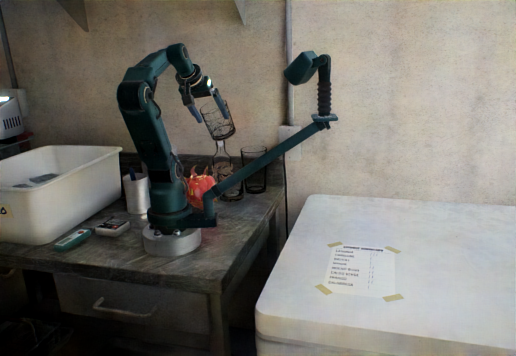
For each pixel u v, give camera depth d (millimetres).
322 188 1500
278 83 1426
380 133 1388
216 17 1413
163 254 1041
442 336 734
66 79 1640
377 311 803
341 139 1428
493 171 1332
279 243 1555
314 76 1388
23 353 1629
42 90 1685
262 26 1382
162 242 1031
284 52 1389
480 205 1259
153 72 908
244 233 1157
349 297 849
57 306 1912
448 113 1314
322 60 957
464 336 730
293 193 1535
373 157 1418
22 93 1691
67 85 1647
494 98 1268
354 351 779
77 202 1234
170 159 1016
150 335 1702
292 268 961
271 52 1401
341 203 1313
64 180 1172
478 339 722
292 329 802
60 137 1732
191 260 1028
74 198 1220
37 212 1097
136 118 897
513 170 1315
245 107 1483
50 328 1688
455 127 1321
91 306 1076
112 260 1043
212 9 1409
